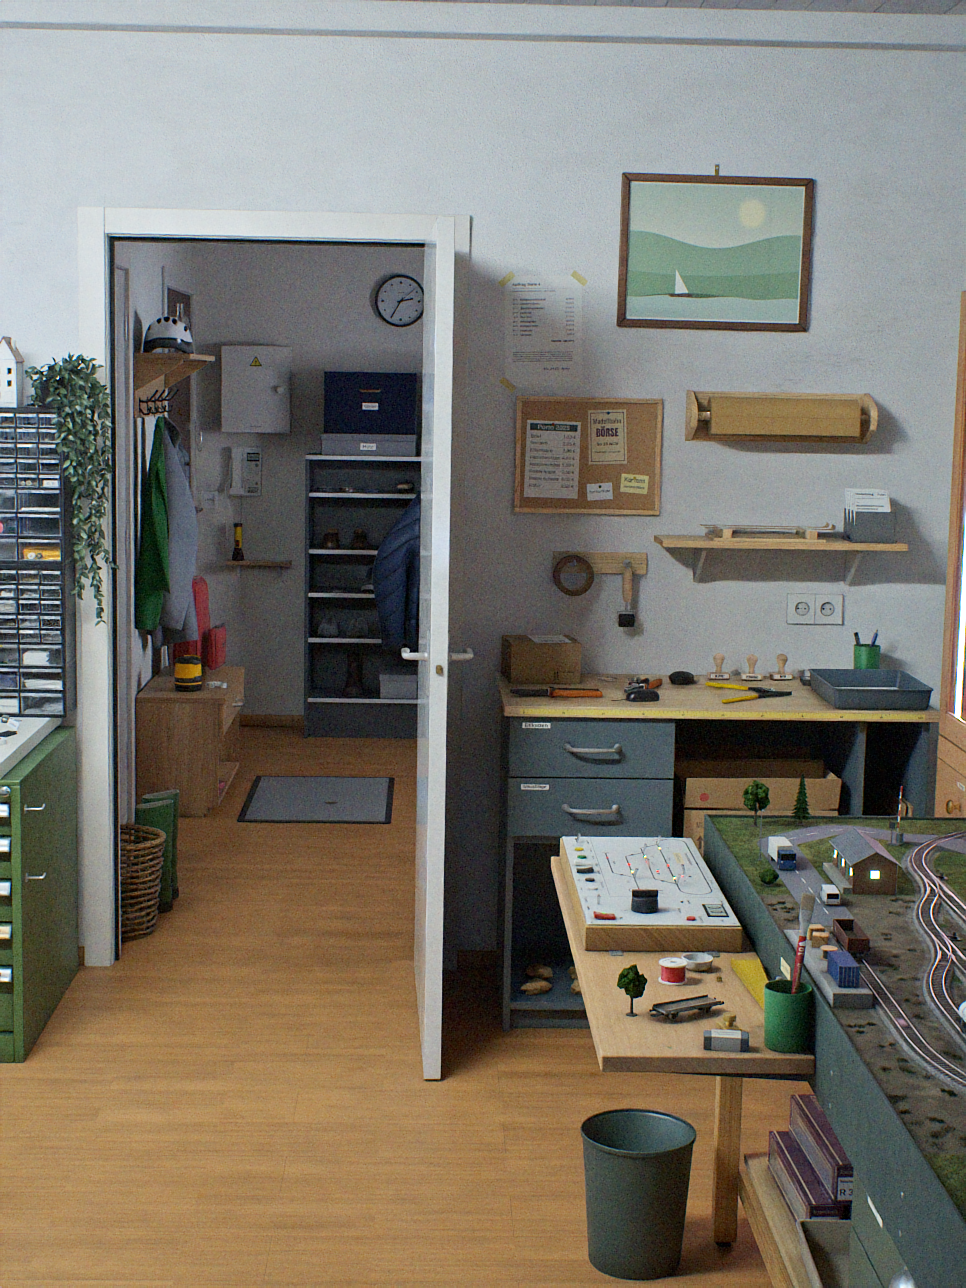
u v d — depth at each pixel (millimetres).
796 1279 3230
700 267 5225
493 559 5326
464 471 5274
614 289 5234
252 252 8914
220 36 5114
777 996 2626
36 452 5230
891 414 5301
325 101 5145
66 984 5209
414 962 5431
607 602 5351
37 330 5206
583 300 5235
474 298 5227
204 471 9046
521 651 5139
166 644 7482
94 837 5385
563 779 4851
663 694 5023
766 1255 3418
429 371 4707
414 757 8518
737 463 5308
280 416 8921
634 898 3154
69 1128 4271
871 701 4838
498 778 5411
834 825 3648
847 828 3626
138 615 7242
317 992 5246
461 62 5141
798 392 5280
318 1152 4165
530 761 4842
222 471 9048
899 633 5386
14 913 4616
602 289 5233
